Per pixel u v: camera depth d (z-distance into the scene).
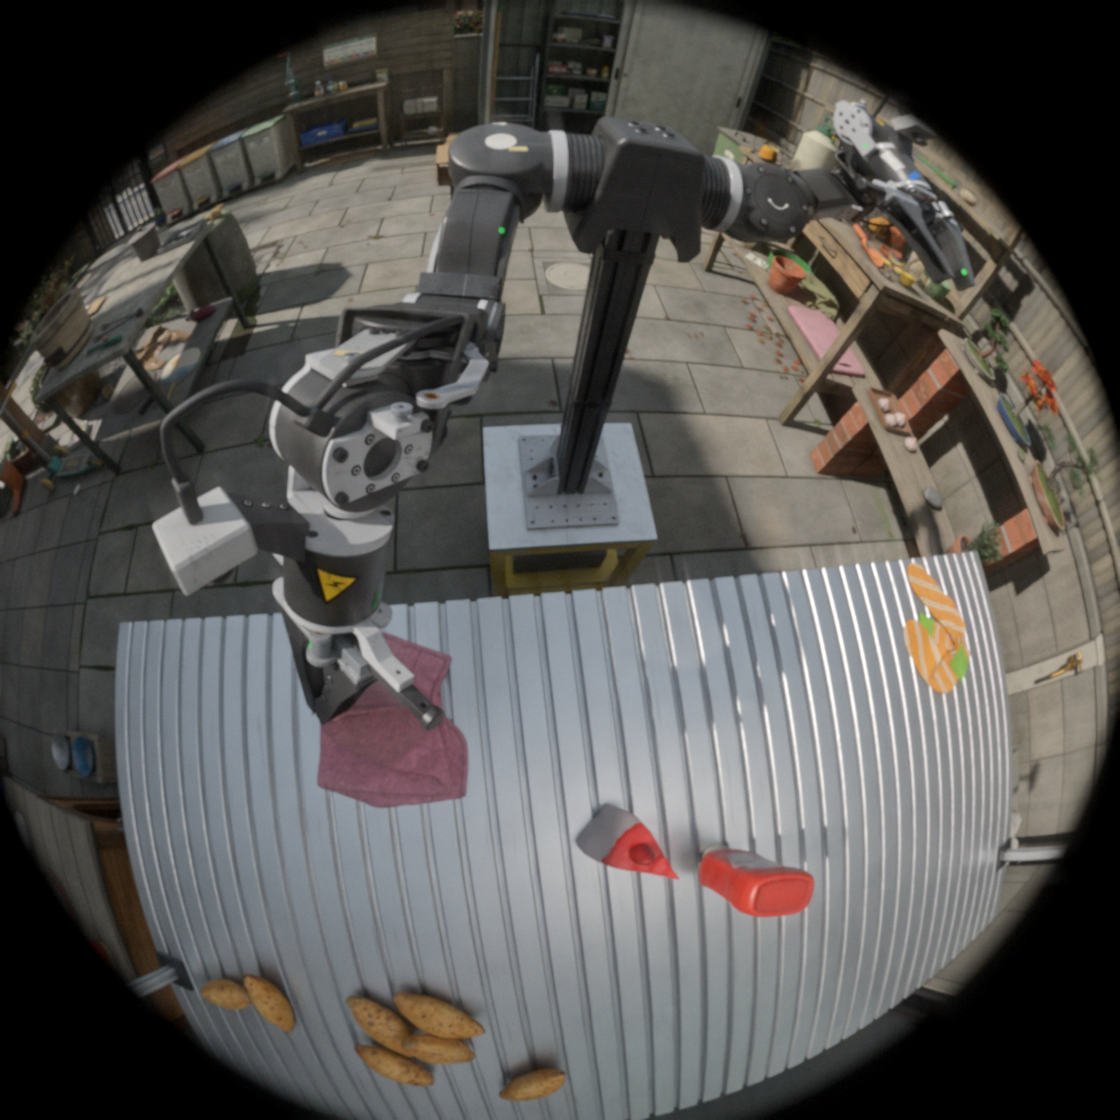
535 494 0.991
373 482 0.183
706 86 1.532
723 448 1.691
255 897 0.403
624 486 1.037
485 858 0.461
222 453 1.520
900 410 1.314
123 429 1.275
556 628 0.562
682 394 1.769
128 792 0.417
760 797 0.504
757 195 0.348
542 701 0.530
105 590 1.277
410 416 0.166
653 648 0.562
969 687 0.575
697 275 2.132
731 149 1.584
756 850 0.479
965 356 0.983
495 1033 0.377
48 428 1.495
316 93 1.765
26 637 1.125
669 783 0.506
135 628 0.502
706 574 1.499
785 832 0.488
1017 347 0.888
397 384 0.224
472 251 0.333
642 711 0.535
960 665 0.573
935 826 0.487
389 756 0.431
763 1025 0.373
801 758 0.524
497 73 2.181
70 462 1.386
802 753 0.526
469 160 0.309
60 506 1.368
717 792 0.516
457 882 0.447
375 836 0.457
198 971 0.329
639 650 0.572
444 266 0.341
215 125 1.726
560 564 1.258
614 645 0.560
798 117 1.478
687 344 1.889
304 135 2.180
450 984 0.397
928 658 0.577
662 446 1.664
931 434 1.510
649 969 0.417
